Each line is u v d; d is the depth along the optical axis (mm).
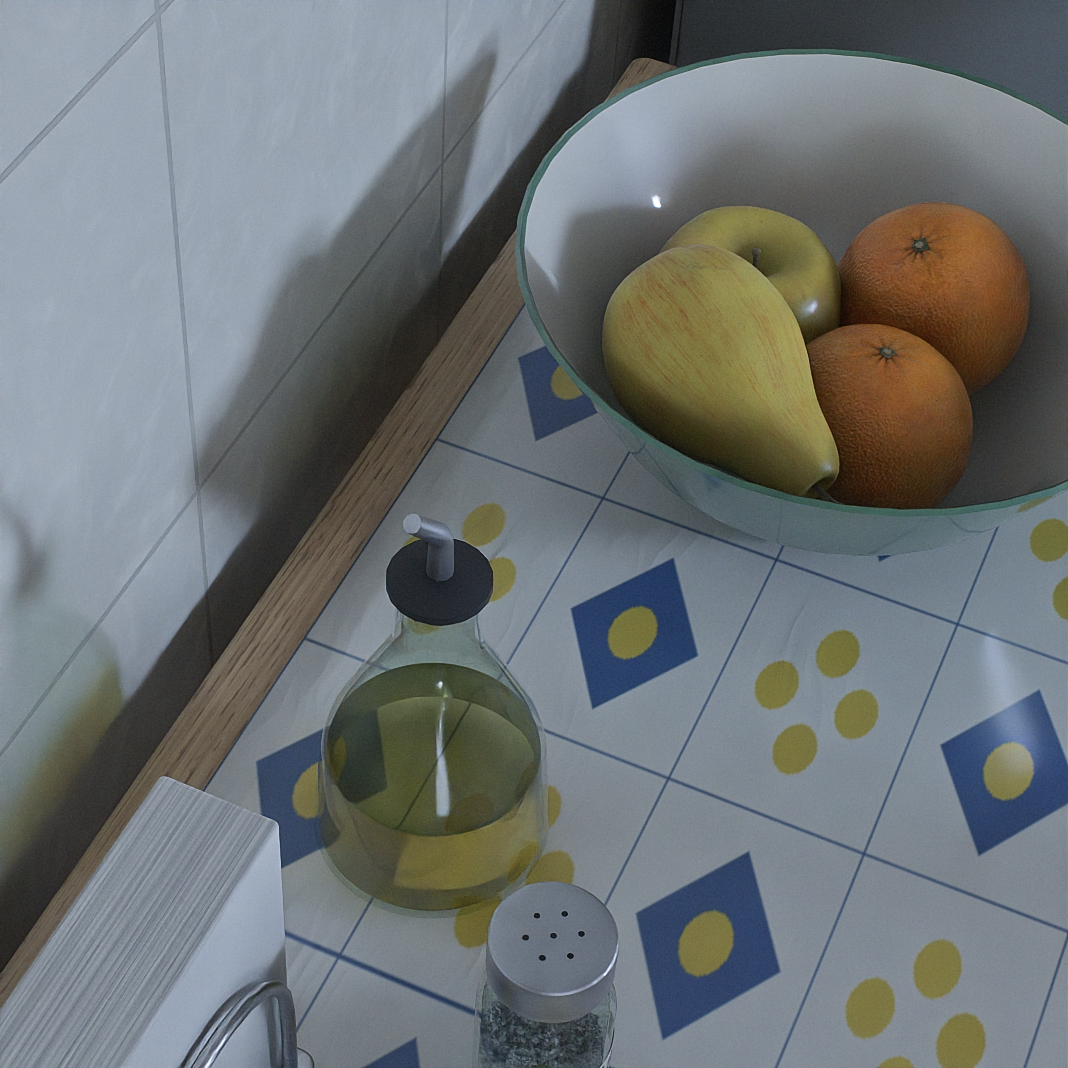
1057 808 792
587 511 872
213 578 845
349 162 830
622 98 887
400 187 890
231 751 790
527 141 1023
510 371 920
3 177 603
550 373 920
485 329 936
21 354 646
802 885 765
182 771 784
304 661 817
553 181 859
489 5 914
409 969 737
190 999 598
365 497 872
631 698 814
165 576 801
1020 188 903
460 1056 717
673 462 770
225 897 602
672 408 784
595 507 873
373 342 922
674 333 778
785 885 765
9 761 732
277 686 809
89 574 741
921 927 757
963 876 771
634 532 866
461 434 895
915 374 806
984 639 840
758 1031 728
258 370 817
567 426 901
